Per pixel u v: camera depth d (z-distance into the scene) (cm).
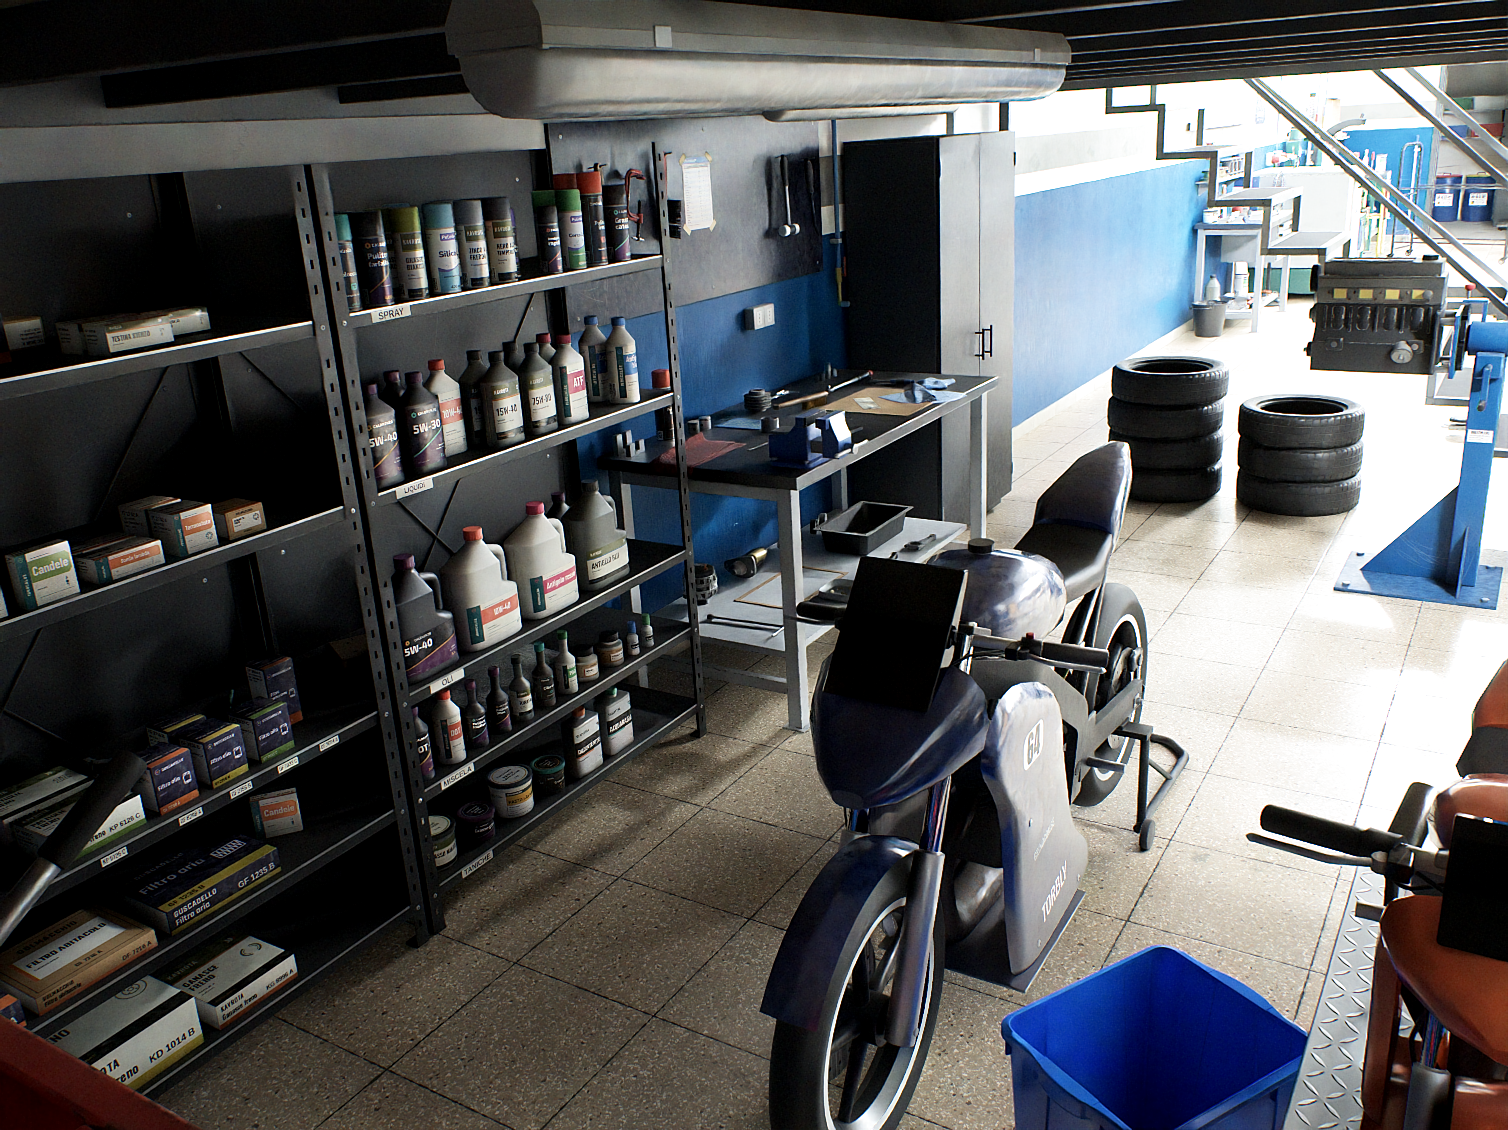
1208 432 599.5
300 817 283.3
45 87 243.5
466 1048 268.5
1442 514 482.3
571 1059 263.5
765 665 451.8
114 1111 44.2
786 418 448.5
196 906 251.8
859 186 524.6
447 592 309.5
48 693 264.1
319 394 313.5
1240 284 1125.7
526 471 382.0
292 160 300.8
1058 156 750.1
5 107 237.8
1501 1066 135.6
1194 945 287.4
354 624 332.2
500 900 320.5
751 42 122.0
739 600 447.0
